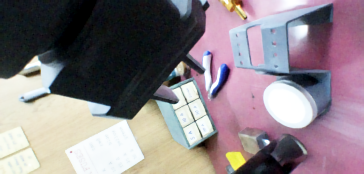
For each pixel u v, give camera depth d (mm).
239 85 344
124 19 87
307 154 269
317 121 233
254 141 327
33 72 499
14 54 57
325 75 198
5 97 471
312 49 203
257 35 261
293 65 231
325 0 175
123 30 90
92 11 72
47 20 55
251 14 255
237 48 198
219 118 474
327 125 224
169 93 182
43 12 53
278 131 303
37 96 489
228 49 330
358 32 163
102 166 535
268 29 155
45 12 54
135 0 84
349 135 206
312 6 186
